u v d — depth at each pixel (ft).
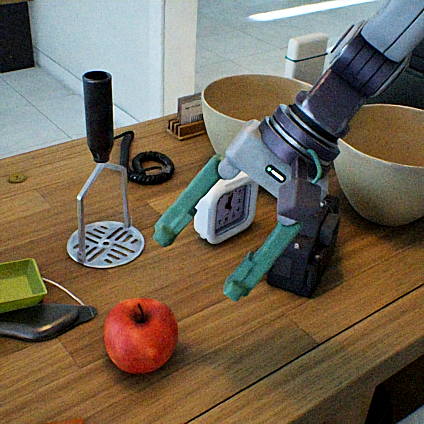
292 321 2.188
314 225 2.216
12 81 11.385
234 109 3.131
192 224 2.653
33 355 1.995
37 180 2.886
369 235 2.652
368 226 2.709
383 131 2.906
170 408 1.850
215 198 2.379
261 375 1.974
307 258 2.200
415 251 2.573
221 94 3.058
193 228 2.629
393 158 2.929
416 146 2.880
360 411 2.620
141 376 1.946
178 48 8.466
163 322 1.890
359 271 2.443
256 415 1.845
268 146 1.624
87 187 2.250
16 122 10.003
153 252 2.477
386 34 1.419
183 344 2.069
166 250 2.492
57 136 9.671
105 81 2.073
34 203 2.725
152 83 8.763
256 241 2.574
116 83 9.775
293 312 2.226
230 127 2.671
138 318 1.930
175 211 1.778
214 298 2.267
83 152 3.132
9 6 11.163
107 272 2.359
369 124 2.885
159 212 2.717
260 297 2.285
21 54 11.735
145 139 3.285
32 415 1.804
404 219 2.622
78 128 9.937
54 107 10.548
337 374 1.994
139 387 1.909
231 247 2.531
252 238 2.590
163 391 1.901
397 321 2.215
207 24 14.858
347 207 2.831
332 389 1.942
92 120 2.144
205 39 13.929
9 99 10.724
